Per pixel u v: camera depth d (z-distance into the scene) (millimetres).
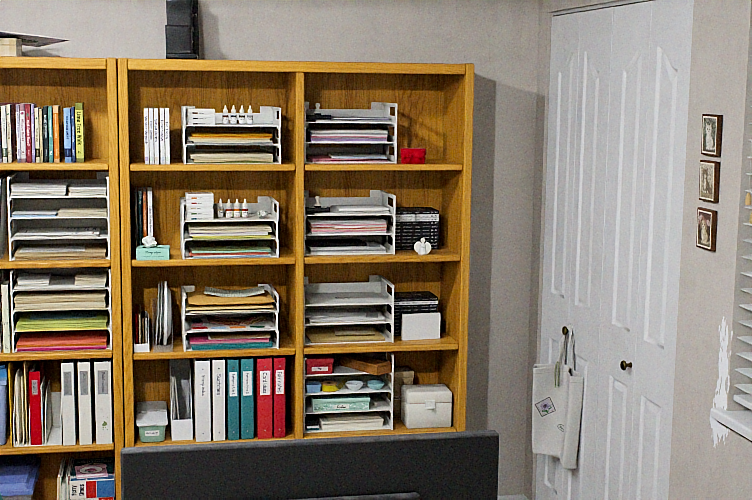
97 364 4025
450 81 4321
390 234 4214
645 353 3598
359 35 4349
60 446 4036
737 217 3001
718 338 3112
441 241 4491
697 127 3210
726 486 3082
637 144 3647
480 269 4577
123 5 4169
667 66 3423
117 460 4066
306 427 4283
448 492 1680
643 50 3576
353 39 4347
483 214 4546
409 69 4069
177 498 1603
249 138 4027
